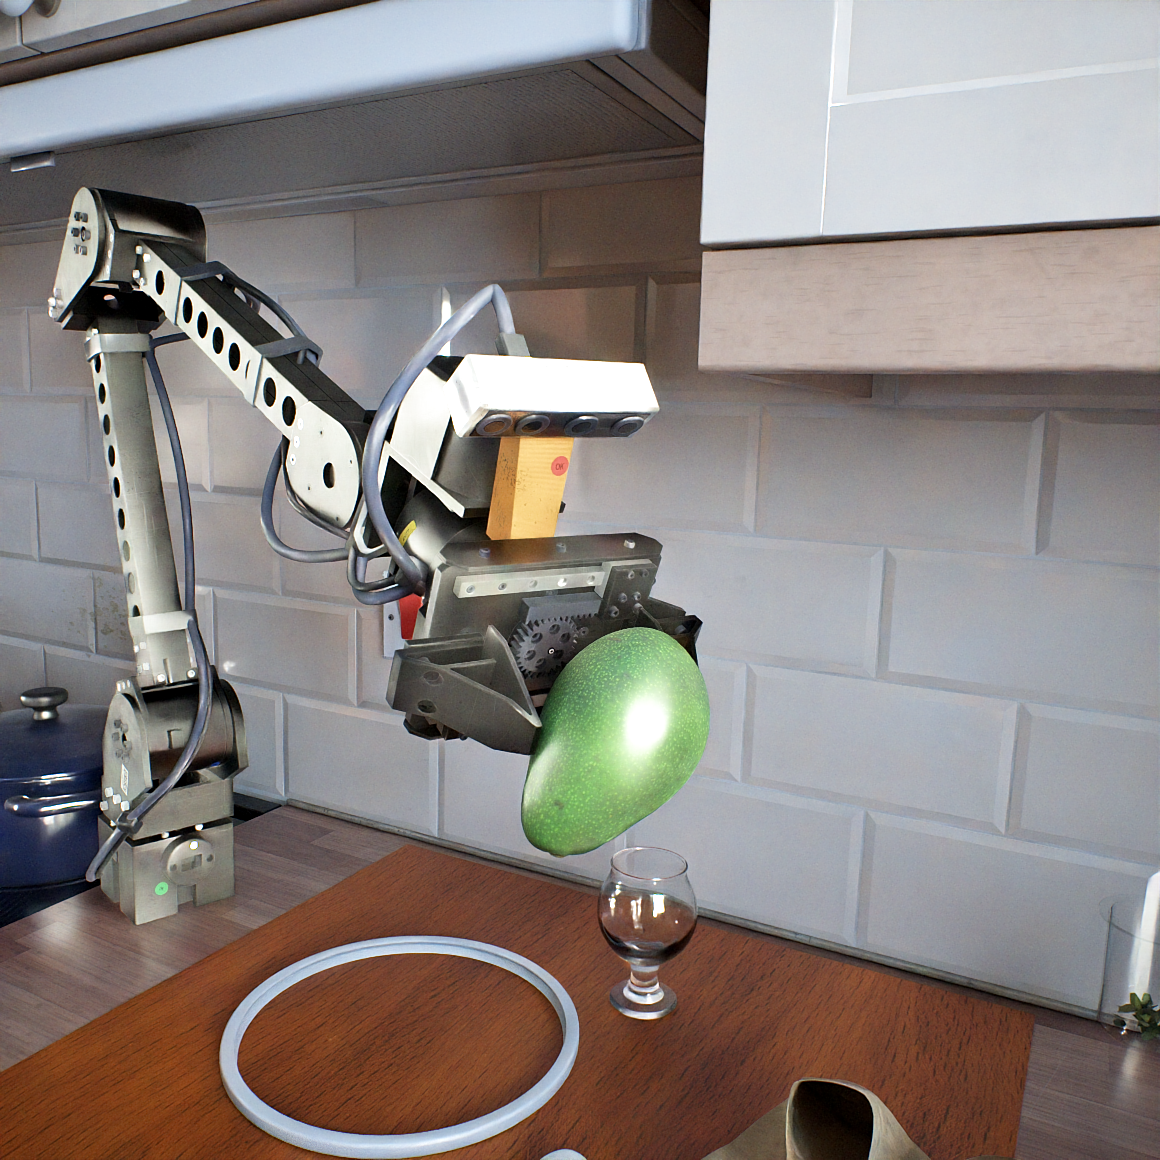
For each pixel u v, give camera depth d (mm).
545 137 688
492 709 385
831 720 774
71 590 1200
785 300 451
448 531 473
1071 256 395
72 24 639
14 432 1217
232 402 1038
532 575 422
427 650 397
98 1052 637
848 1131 559
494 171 783
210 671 796
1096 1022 702
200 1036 657
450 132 682
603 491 844
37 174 830
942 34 405
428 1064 635
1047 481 683
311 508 553
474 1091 611
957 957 749
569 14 510
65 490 1183
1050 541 686
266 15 603
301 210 939
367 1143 550
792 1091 523
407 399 475
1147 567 662
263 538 1038
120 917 812
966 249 413
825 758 780
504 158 746
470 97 607
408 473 506
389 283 926
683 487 809
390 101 618
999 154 396
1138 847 681
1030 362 406
